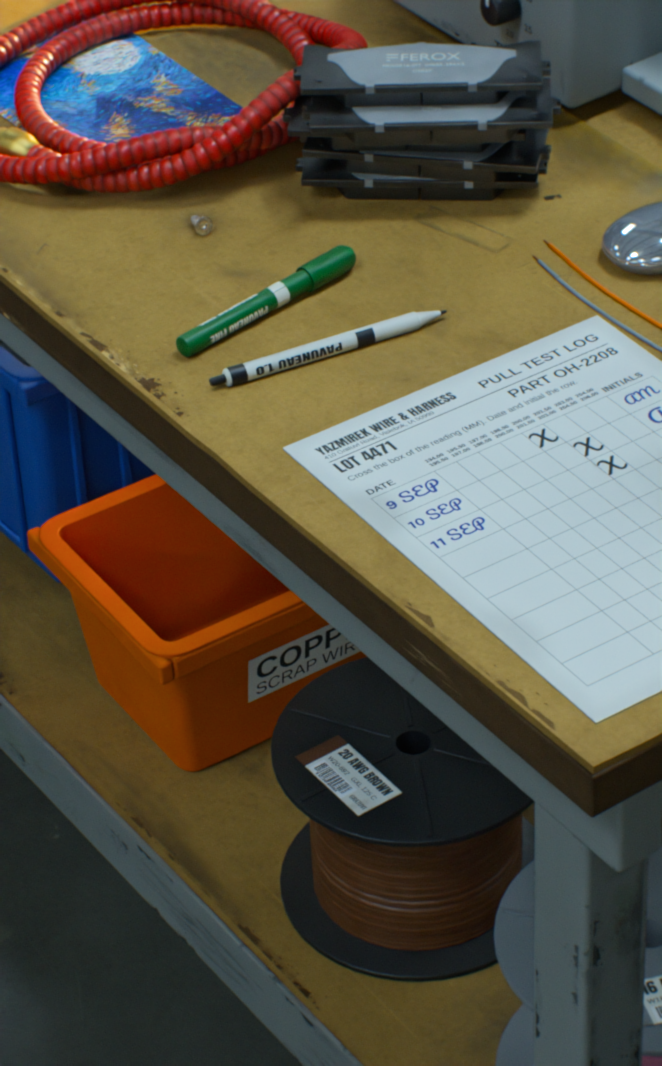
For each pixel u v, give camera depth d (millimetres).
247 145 1802
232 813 2179
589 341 1659
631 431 1589
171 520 2277
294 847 2140
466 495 1550
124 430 1769
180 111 1884
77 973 2386
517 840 2058
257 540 1672
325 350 1653
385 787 1994
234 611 2351
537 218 1767
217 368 1656
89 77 1925
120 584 2275
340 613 1619
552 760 1408
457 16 1905
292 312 1698
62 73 1930
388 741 2034
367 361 1655
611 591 1481
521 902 1905
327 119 1743
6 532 2418
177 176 1780
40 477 2330
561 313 1685
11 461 2344
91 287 1728
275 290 1691
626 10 1824
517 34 1856
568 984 1571
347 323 1686
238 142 1776
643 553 1504
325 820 1973
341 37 1890
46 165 1787
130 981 2376
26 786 2566
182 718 2164
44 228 1782
